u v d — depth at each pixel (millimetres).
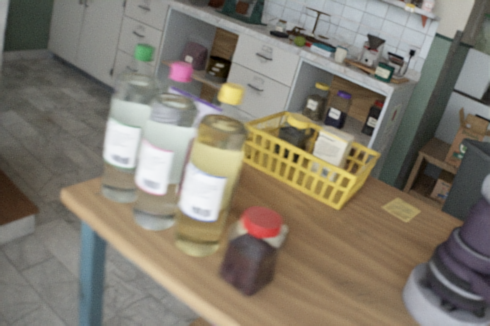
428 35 2653
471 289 659
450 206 1796
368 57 2586
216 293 620
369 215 1017
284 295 666
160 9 2822
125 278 1606
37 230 1640
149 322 1452
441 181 3080
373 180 1227
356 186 1066
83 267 782
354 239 894
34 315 1258
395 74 2476
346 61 2453
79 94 3074
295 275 722
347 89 2959
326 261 789
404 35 2719
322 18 2943
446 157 2980
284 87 2507
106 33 3111
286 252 776
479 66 3315
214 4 2971
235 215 834
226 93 606
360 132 2699
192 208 645
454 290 671
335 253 823
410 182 3082
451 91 3409
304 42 2433
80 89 3167
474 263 660
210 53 3413
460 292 667
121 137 688
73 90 3104
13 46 3190
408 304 722
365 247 878
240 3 3070
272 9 3099
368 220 992
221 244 734
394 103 2418
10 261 1423
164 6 2802
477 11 2838
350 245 867
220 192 640
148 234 690
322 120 2674
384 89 2216
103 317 1389
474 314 685
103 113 2917
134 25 2959
